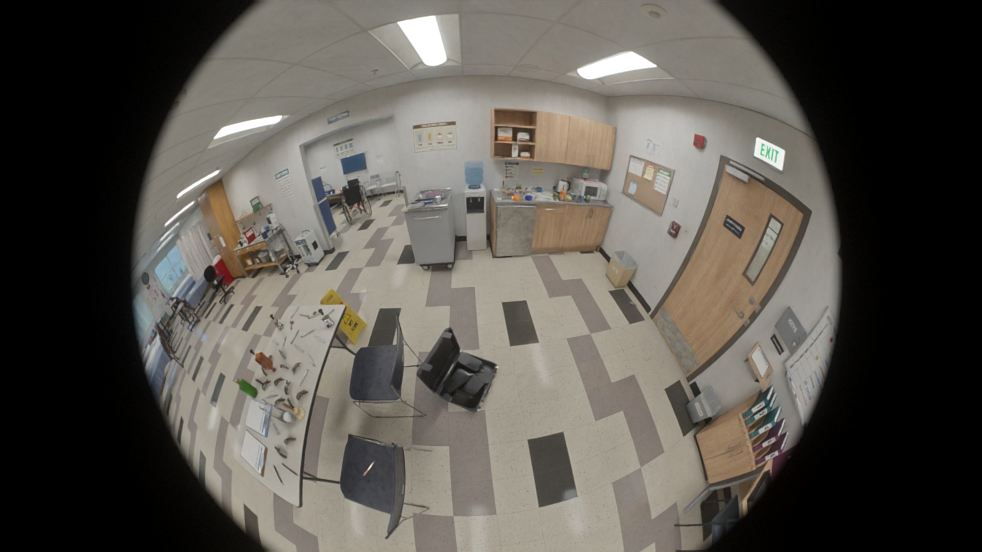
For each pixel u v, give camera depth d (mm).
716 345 991
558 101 2147
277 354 885
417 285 2620
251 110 543
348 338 1895
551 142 2300
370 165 5543
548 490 833
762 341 458
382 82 1585
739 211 721
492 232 3101
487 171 2811
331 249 3294
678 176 1381
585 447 1073
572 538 434
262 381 680
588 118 2293
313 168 5054
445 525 607
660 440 910
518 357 1810
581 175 2912
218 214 1617
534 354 1828
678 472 568
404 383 1569
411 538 459
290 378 782
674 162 1376
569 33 650
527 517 664
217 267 1987
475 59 1328
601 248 3189
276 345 940
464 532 567
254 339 1569
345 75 1021
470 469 1011
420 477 922
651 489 568
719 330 986
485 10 492
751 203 568
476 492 857
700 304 1268
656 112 1334
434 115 2200
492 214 2932
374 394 1080
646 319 2038
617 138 2213
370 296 2439
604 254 3114
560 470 955
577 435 1169
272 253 2509
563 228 2884
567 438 1164
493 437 1225
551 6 388
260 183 2047
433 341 1952
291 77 548
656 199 1797
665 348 1665
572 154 2408
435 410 1395
